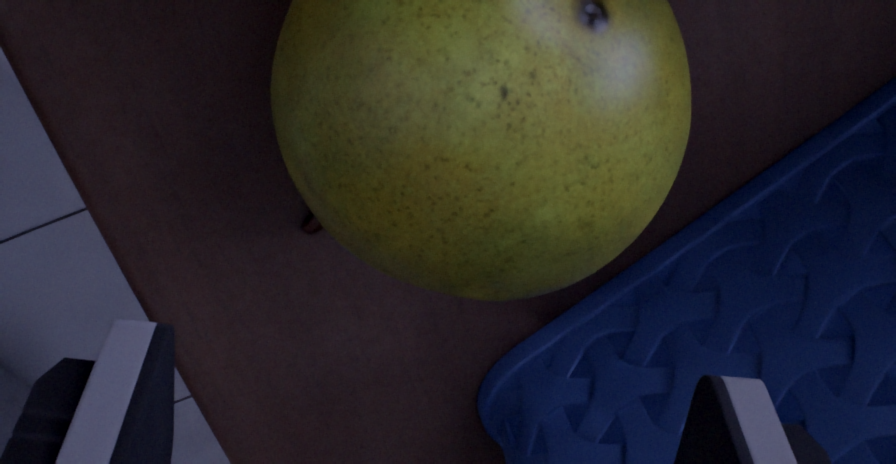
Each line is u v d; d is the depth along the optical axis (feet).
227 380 0.921
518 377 1.002
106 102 0.730
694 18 0.843
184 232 0.815
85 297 3.968
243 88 0.758
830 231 1.018
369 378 0.973
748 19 0.860
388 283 0.911
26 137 3.504
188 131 0.764
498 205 0.580
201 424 4.549
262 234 0.840
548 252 0.608
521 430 0.970
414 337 0.959
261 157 0.797
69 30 0.691
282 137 0.645
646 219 0.642
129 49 0.712
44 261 3.816
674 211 0.966
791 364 0.860
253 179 0.806
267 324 0.897
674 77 0.619
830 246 1.032
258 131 0.783
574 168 0.581
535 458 0.946
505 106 0.565
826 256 0.896
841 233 1.025
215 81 0.747
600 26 0.584
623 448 0.902
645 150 0.604
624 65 0.587
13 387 3.964
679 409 0.892
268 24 0.734
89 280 3.928
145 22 0.704
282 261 0.862
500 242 0.595
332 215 0.623
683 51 0.643
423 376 0.994
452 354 0.988
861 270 0.873
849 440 0.802
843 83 0.936
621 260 0.983
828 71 0.922
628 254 0.981
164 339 0.440
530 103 0.566
